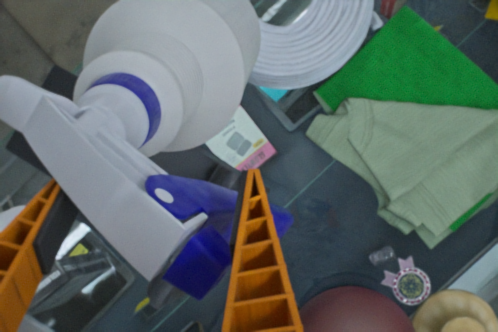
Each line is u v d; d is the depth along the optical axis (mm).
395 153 655
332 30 632
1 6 1753
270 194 1139
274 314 152
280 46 637
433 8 1119
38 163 597
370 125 656
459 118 641
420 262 1103
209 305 1144
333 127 661
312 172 1132
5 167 741
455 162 651
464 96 656
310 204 1130
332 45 629
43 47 1733
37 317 1172
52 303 856
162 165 486
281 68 637
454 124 642
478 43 1108
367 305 574
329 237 1124
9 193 732
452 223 656
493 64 1103
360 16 625
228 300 150
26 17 1743
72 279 796
